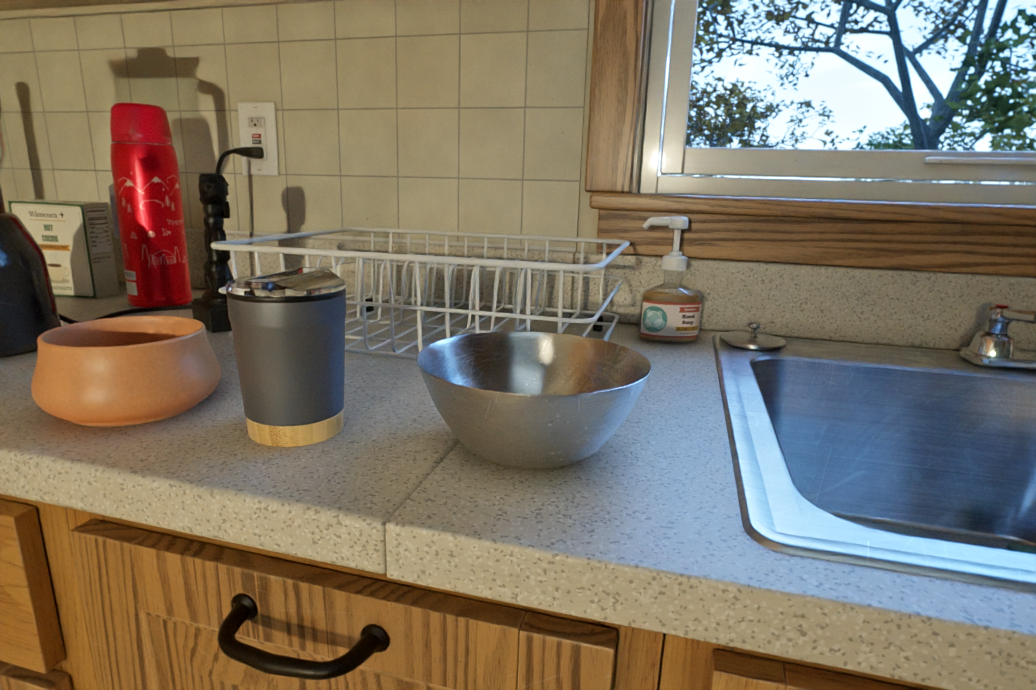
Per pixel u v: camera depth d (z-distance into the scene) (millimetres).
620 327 890
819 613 302
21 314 655
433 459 446
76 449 443
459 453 458
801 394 749
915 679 297
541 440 397
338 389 475
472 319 916
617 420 416
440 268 970
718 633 320
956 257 784
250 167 1024
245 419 510
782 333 856
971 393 699
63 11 1066
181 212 943
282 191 1025
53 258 980
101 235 989
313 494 391
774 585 311
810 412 750
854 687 332
